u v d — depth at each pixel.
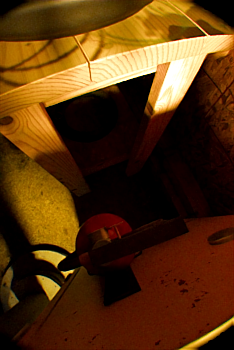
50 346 0.165
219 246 0.267
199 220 0.539
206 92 0.507
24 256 0.925
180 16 0.235
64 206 1.047
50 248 0.981
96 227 0.312
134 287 0.247
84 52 0.210
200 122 0.592
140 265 0.360
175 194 0.829
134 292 0.239
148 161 0.922
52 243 0.989
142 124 0.541
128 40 0.215
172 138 0.823
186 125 0.679
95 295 0.290
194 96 0.567
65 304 0.295
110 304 0.233
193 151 0.701
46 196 1.065
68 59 0.206
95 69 0.216
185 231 0.201
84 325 0.197
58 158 0.475
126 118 0.816
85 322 0.204
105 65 0.215
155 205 1.043
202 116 0.571
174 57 0.244
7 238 0.996
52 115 0.826
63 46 0.213
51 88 0.216
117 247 0.224
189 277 0.215
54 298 0.357
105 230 0.266
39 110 0.283
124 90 0.950
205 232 0.382
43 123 0.318
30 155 0.402
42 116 0.299
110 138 0.788
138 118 0.922
